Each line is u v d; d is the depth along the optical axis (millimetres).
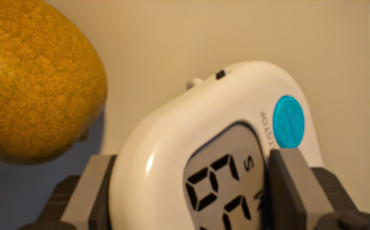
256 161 136
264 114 135
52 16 138
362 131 159
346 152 162
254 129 133
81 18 162
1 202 188
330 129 160
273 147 137
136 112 169
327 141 162
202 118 118
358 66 153
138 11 158
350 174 164
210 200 122
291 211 106
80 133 140
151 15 158
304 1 149
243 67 135
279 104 139
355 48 151
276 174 124
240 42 156
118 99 168
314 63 155
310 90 157
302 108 148
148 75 164
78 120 134
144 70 164
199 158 120
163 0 156
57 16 141
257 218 135
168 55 161
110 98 169
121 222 109
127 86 166
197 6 155
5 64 123
